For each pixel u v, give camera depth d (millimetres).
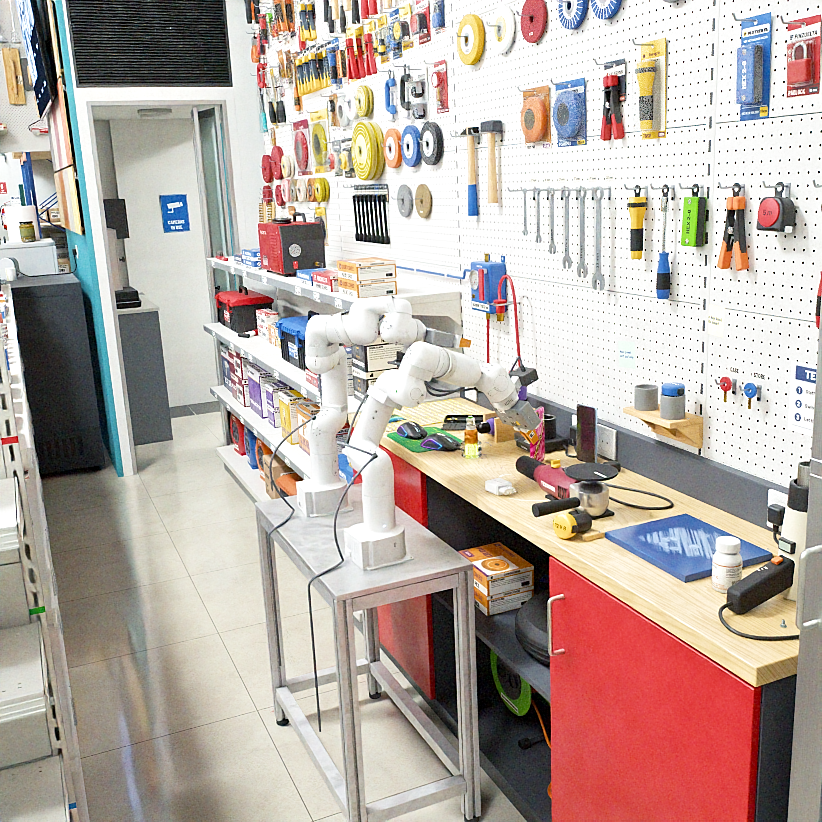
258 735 2869
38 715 1849
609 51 2289
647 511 2119
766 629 1559
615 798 1890
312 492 2603
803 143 1782
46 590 1966
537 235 2652
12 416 1708
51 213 14820
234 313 4941
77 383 5516
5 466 1721
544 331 2760
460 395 3292
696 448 2196
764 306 1934
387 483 2240
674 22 2062
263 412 4653
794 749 1447
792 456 1921
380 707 2990
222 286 5771
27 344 5357
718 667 1531
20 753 1851
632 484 2305
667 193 2129
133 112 6140
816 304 1770
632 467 2396
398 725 2887
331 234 4436
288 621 3609
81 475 5606
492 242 2978
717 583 1696
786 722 1505
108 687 3189
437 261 3380
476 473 2447
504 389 2332
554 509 2049
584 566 1870
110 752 2818
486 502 2244
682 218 2078
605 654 1847
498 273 2907
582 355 2590
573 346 2626
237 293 5175
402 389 2215
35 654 1674
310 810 2515
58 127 5585
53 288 5351
